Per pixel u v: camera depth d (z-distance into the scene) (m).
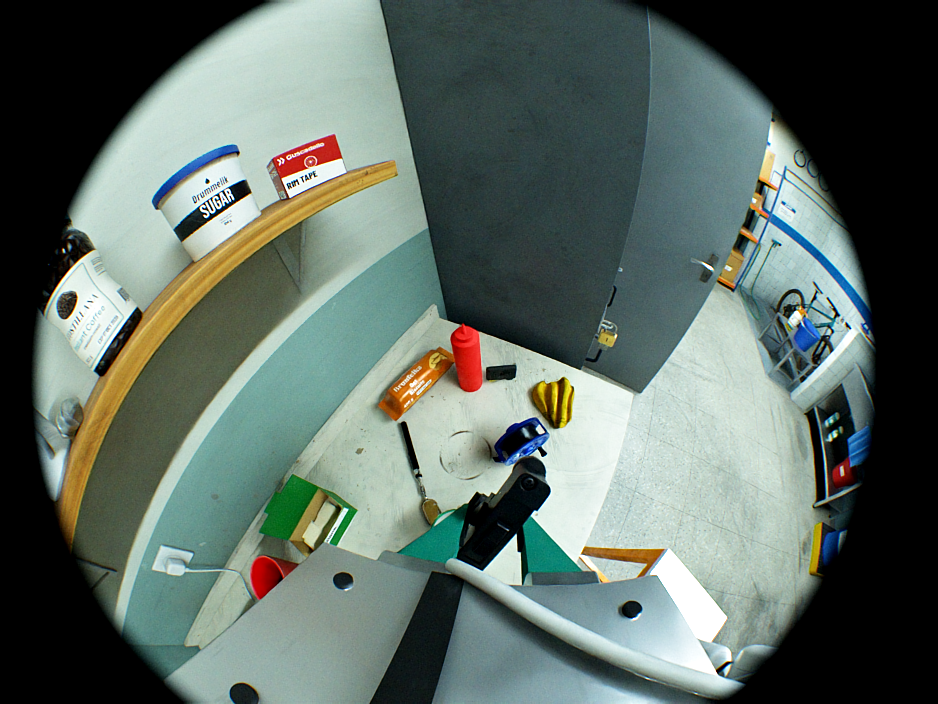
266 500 0.425
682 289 0.814
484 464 0.482
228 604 0.291
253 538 0.386
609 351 1.389
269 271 0.298
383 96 0.260
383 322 0.577
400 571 0.060
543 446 0.485
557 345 0.630
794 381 0.950
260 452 0.390
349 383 0.556
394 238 0.488
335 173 0.186
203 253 0.134
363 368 0.579
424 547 0.089
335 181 0.162
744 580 0.495
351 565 0.059
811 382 0.716
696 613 0.216
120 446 0.131
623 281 1.015
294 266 0.326
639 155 0.205
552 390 0.517
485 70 0.195
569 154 0.269
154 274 0.142
